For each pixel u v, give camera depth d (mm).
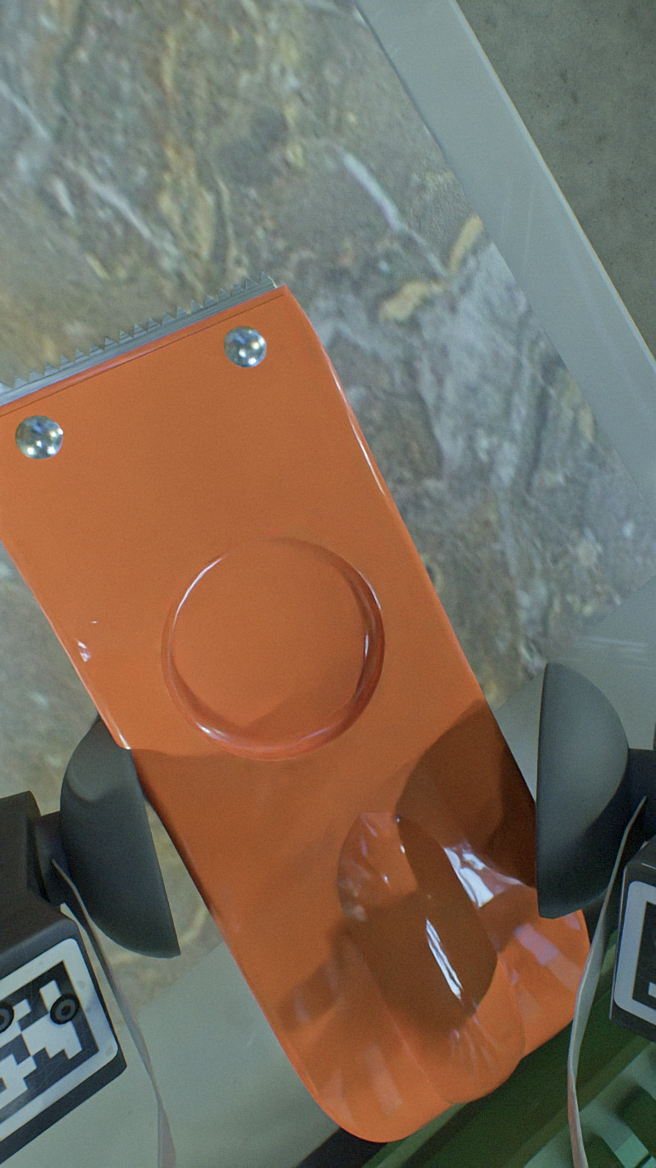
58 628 113
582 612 169
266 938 119
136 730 114
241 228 143
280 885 120
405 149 149
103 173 136
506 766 128
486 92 155
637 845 113
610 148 966
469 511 160
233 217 142
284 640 122
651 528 172
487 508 161
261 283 124
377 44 146
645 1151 172
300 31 142
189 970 156
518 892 130
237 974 159
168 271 140
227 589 119
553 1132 139
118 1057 98
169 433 117
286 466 120
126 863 107
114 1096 154
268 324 120
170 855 151
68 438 114
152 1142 157
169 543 116
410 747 124
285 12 141
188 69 138
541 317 162
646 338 1005
